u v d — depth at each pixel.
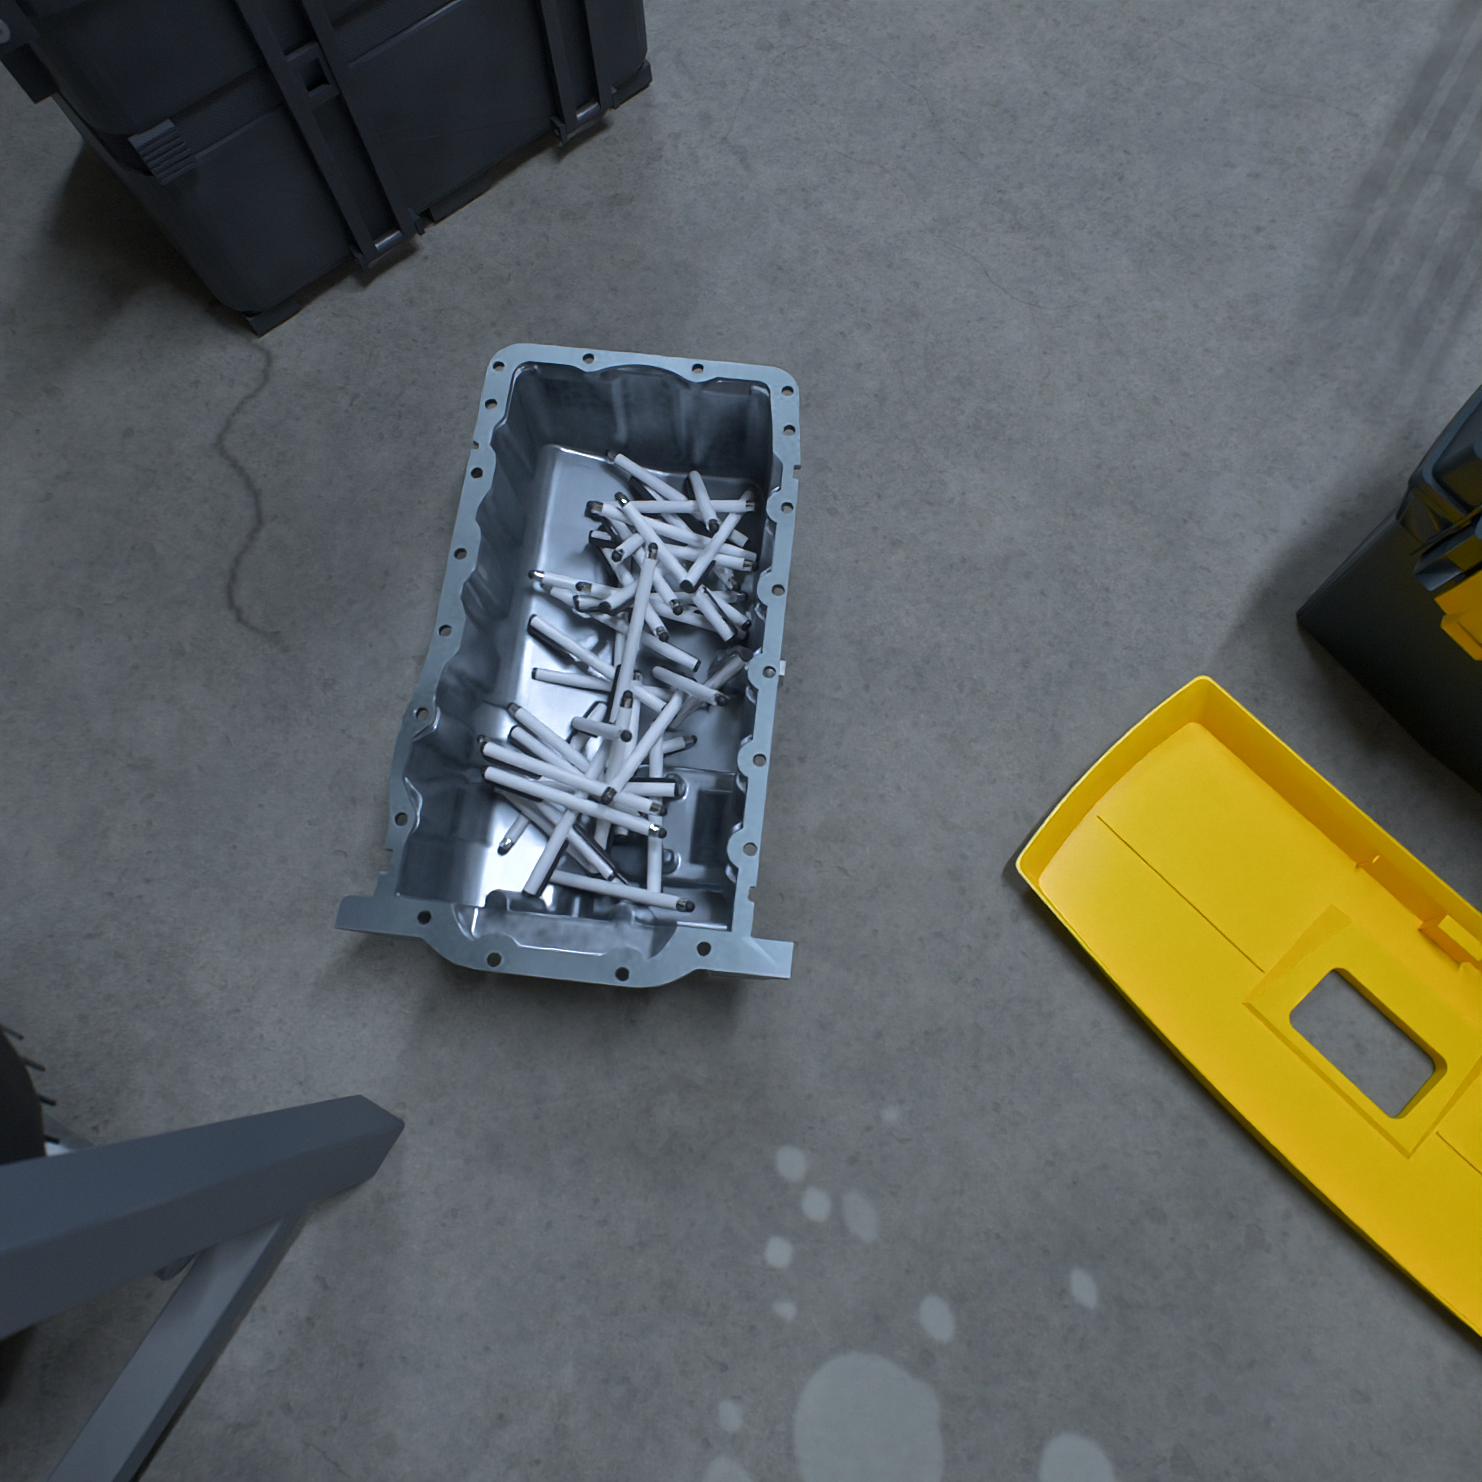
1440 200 0.888
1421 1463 0.637
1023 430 0.827
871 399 0.834
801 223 0.880
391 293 0.858
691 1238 0.666
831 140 0.903
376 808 0.741
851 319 0.854
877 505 0.808
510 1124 0.684
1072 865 0.728
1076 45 0.932
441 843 0.672
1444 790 0.749
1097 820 0.737
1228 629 0.782
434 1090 0.690
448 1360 0.647
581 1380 0.644
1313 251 0.874
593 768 0.669
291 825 0.737
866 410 0.831
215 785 0.745
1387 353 0.848
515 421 0.717
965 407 0.832
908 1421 0.639
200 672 0.768
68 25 0.594
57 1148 0.547
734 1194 0.673
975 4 0.944
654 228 0.877
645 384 0.721
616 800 0.657
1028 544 0.800
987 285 0.864
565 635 0.740
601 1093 0.690
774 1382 0.644
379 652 0.773
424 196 0.837
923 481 0.814
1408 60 0.927
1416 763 0.754
